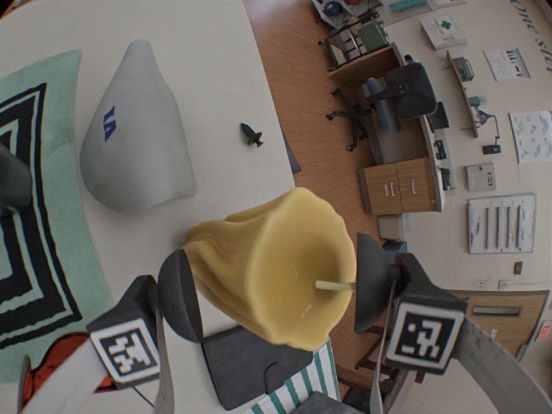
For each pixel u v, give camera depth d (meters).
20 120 0.061
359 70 1.561
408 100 1.121
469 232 1.504
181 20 0.156
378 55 1.273
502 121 1.000
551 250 0.773
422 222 1.942
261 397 0.210
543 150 0.711
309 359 0.250
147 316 0.061
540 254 0.898
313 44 1.599
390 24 1.377
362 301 0.059
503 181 1.167
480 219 1.429
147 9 0.124
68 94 0.093
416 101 1.086
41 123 0.080
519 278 1.120
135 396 0.118
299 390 0.254
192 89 0.175
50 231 0.094
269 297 0.070
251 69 0.223
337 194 1.616
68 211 0.105
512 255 1.189
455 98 1.288
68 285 0.101
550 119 0.524
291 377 0.244
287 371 0.223
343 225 0.101
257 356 0.197
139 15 0.120
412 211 1.495
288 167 0.256
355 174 1.833
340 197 1.643
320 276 0.088
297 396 0.251
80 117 0.107
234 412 0.183
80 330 0.100
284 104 1.289
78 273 0.108
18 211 0.064
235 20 0.205
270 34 1.237
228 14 0.197
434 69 1.313
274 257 0.072
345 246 0.102
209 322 0.180
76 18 0.067
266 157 0.234
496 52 0.717
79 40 0.083
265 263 0.070
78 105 0.103
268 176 0.235
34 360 0.057
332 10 1.529
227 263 0.084
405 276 0.060
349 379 0.938
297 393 0.251
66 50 0.077
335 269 0.096
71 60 0.085
